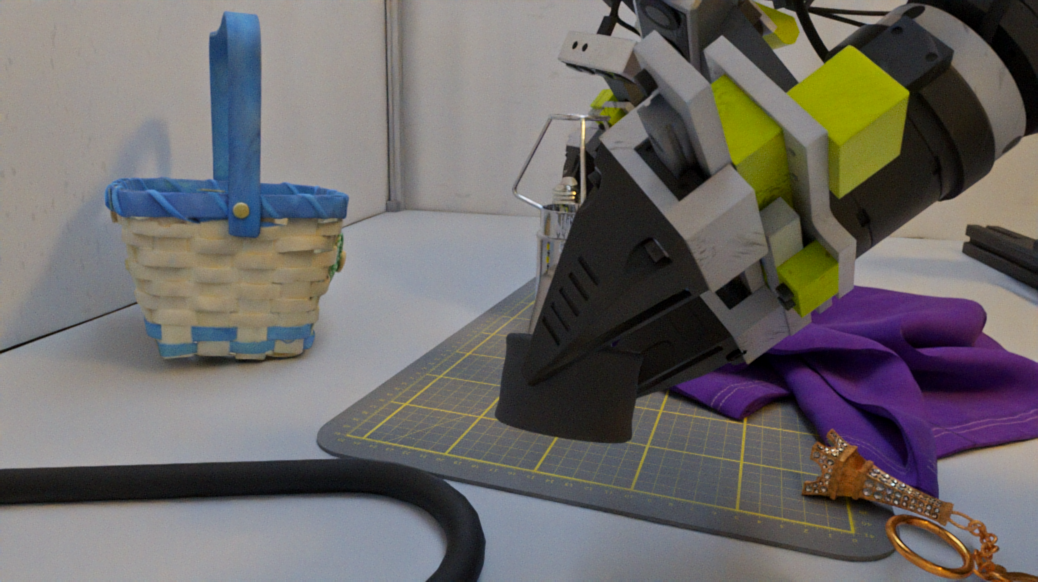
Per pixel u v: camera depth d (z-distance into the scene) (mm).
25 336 541
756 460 382
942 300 517
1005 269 857
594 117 405
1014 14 201
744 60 181
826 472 341
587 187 615
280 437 400
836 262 212
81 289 587
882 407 389
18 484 324
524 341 232
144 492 330
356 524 320
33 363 498
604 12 1104
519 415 229
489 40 1153
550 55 1138
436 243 955
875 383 439
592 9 1110
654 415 435
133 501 333
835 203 209
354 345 552
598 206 194
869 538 315
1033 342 603
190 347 481
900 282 804
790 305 230
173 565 289
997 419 436
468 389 467
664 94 161
